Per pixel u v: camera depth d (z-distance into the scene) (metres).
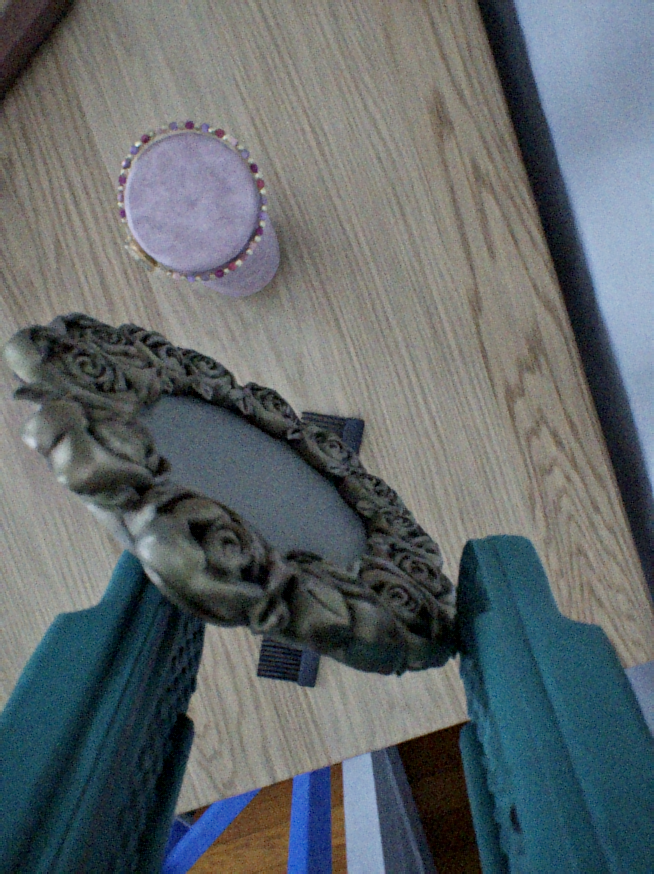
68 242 0.367
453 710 0.409
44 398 0.097
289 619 0.088
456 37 0.351
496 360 0.377
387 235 0.366
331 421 0.382
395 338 0.375
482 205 0.364
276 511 0.132
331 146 0.359
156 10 0.349
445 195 0.363
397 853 0.728
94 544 0.393
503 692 0.080
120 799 0.069
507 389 0.379
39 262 0.368
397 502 0.173
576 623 0.089
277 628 0.085
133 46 0.351
